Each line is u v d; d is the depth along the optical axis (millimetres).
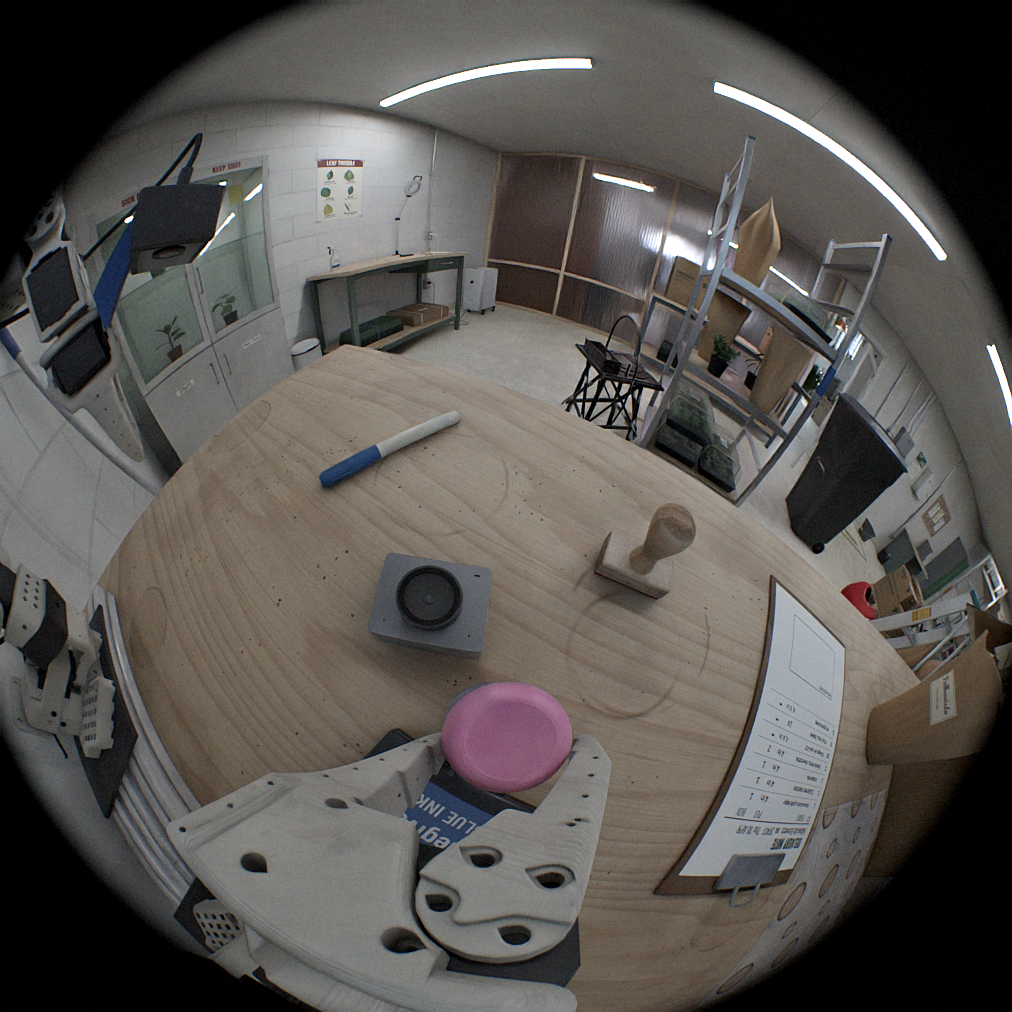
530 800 98
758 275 604
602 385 1234
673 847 60
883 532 1410
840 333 3837
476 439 257
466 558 188
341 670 134
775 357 697
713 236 655
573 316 3131
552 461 250
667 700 136
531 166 1617
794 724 96
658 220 6593
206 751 65
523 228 2419
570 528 210
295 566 167
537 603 175
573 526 212
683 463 1336
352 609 158
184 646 104
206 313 618
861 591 652
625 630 166
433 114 595
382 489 214
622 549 183
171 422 713
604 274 2614
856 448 717
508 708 70
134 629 86
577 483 237
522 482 232
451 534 198
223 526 173
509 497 221
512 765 59
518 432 268
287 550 173
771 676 131
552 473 241
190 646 107
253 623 136
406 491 215
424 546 190
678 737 118
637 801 92
